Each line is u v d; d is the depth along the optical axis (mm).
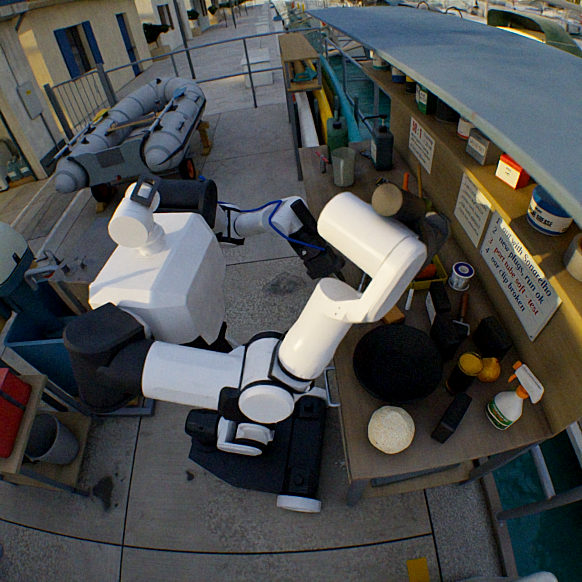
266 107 5083
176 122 2961
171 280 552
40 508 1430
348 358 971
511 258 874
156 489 1512
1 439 1072
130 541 1329
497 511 1199
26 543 1282
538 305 767
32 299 1447
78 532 1351
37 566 1200
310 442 1438
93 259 589
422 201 379
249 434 1101
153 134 2740
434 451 754
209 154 4066
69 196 3949
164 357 466
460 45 515
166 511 1433
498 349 825
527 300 816
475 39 576
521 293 842
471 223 1104
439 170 1300
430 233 424
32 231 3498
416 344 933
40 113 4322
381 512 1340
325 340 414
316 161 1805
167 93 4072
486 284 1055
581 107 281
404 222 397
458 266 1067
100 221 681
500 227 911
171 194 727
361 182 1605
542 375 771
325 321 401
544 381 761
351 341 1009
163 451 1652
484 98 294
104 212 3467
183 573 1225
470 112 272
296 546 1284
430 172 1398
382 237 339
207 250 638
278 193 3202
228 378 466
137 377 449
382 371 923
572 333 647
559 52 533
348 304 372
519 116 259
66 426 1642
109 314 491
